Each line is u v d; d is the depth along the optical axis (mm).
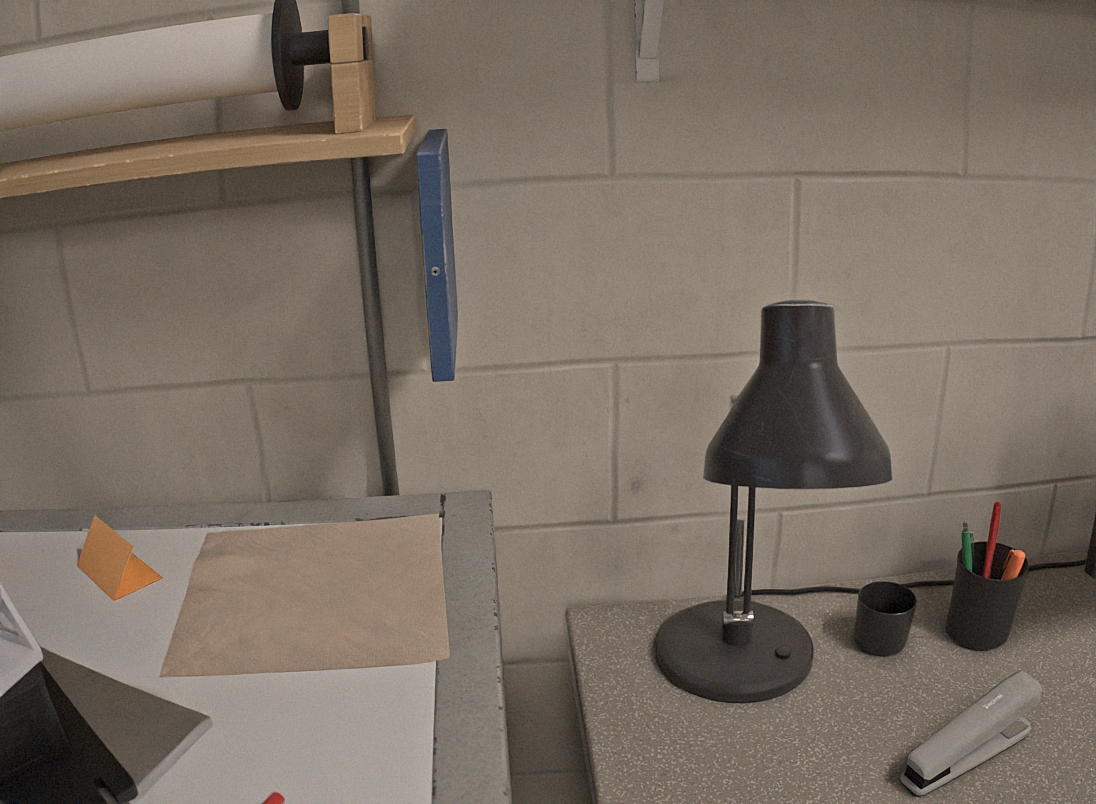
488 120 932
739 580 970
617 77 925
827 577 1178
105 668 693
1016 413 1111
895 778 791
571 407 1059
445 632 744
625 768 833
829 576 1178
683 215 985
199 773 588
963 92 953
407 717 652
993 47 934
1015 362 1084
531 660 1188
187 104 895
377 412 1018
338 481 1071
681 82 931
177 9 856
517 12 892
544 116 935
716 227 993
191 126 905
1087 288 1054
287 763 603
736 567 969
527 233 980
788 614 1025
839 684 927
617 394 1057
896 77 942
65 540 885
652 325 1030
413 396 1039
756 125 954
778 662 940
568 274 1000
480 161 947
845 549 1164
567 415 1062
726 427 644
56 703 614
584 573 1143
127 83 751
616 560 1140
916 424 1104
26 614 758
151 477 1050
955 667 934
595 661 987
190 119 902
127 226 937
